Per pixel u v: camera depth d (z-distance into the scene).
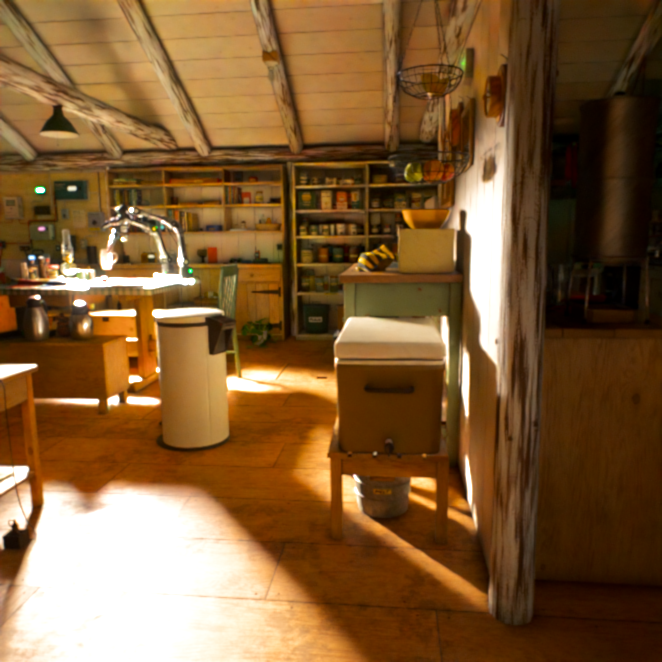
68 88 4.019
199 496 2.376
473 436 2.172
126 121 4.877
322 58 4.780
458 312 2.518
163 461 2.754
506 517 1.530
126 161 6.058
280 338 5.948
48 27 4.576
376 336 1.988
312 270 6.047
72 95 4.044
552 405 1.682
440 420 1.927
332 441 2.071
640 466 1.683
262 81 5.066
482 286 1.973
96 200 6.278
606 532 1.727
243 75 5.004
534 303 1.427
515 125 1.382
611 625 1.565
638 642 1.499
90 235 6.347
